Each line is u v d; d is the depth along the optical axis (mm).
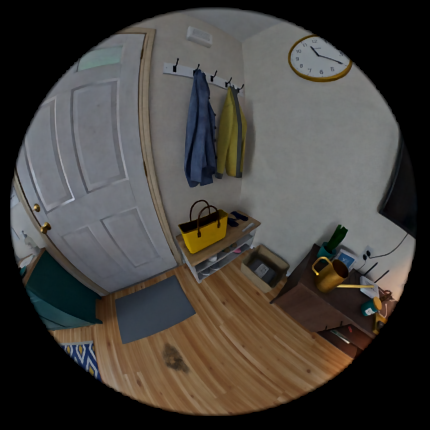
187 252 716
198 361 295
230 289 836
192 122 434
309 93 259
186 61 262
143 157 487
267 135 660
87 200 356
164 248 850
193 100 381
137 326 443
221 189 955
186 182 728
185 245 773
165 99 378
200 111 420
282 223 821
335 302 211
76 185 283
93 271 471
